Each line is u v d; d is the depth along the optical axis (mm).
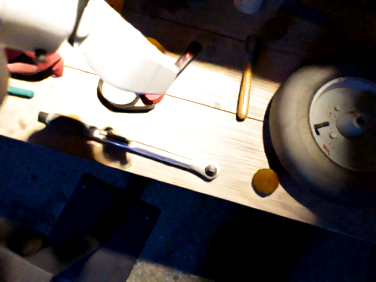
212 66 610
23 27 174
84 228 1308
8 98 564
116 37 202
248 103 566
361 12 673
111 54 207
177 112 576
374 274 1309
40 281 463
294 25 652
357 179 467
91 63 226
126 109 564
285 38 640
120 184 1385
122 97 578
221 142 564
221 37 631
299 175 489
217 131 570
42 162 1392
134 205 1350
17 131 546
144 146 531
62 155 1408
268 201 537
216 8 652
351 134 515
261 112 587
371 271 1326
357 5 691
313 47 638
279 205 536
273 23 607
